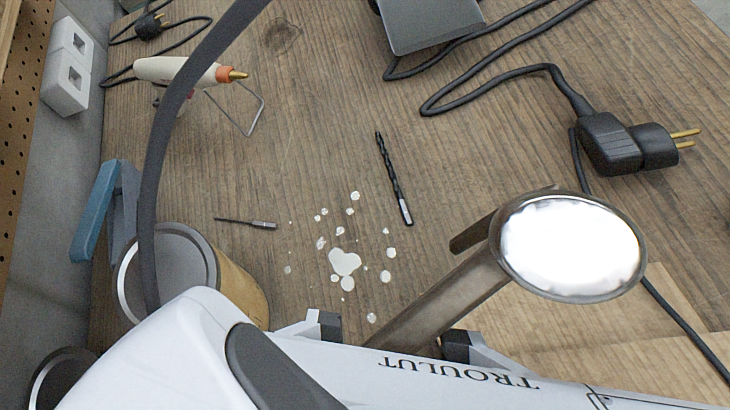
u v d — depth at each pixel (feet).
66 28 2.415
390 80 1.777
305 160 1.827
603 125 1.263
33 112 1.984
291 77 2.062
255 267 1.729
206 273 1.376
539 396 0.488
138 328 0.340
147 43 2.785
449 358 0.649
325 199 1.705
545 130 1.423
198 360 0.290
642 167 1.251
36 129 2.206
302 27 2.166
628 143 1.209
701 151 1.206
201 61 0.265
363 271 1.517
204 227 1.938
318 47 2.059
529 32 1.565
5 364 1.659
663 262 1.147
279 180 1.848
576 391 0.490
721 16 3.550
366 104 1.797
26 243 1.926
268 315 1.603
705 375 0.969
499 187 1.418
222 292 1.358
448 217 1.455
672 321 1.062
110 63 2.901
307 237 1.674
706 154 1.198
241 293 1.457
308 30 2.137
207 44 0.257
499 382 0.513
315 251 1.634
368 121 1.759
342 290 1.525
